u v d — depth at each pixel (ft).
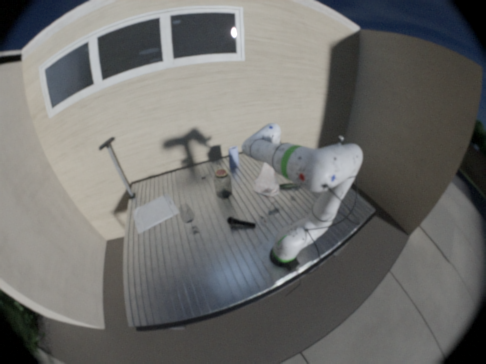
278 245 2.166
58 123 2.411
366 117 6.309
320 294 3.951
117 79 2.899
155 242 2.897
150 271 2.348
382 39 3.343
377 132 5.949
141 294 1.943
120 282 4.105
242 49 3.773
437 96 2.185
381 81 4.643
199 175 4.727
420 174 4.014
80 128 2.968
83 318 1.742
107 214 4.919
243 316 3.656
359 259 4.662
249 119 5.294
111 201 4.739
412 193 4.550
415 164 4.220
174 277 2.331
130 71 2.958
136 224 3.219
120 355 1.674
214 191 4.143
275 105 5.338
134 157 4.364
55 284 1.485
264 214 3.481
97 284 3.461
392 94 4.385
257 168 4.910
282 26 3.570
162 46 2.939
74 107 2.543
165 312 1.761
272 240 2.909
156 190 4.221
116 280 4.125
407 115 4.026
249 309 3.845
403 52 2.764
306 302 3.820
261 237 3.012
